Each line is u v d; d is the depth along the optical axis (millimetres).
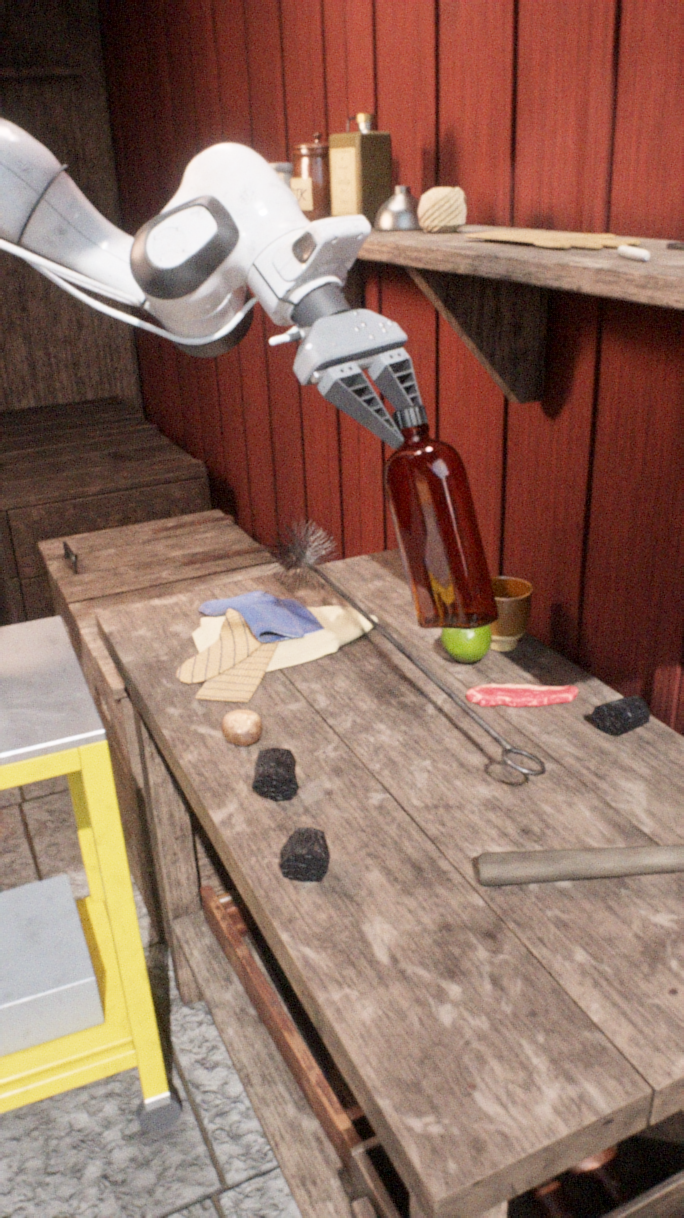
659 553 1180
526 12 1184
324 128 1735
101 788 1280
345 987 825
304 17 1729
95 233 1031
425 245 1055
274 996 1459
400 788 1088
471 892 928
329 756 1151
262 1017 1490
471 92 1324
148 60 2624
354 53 1593
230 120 2163
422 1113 710
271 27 1846
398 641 1420
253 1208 1449
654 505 1170
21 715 1291
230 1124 1585
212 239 897
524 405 1372
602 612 1308
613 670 1313
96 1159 1529
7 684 1371
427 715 1229
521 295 1236
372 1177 1096
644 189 1072
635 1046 758
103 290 928
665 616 1182
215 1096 1635
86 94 3042
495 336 1241
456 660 1362
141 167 2903
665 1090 727
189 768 1136
